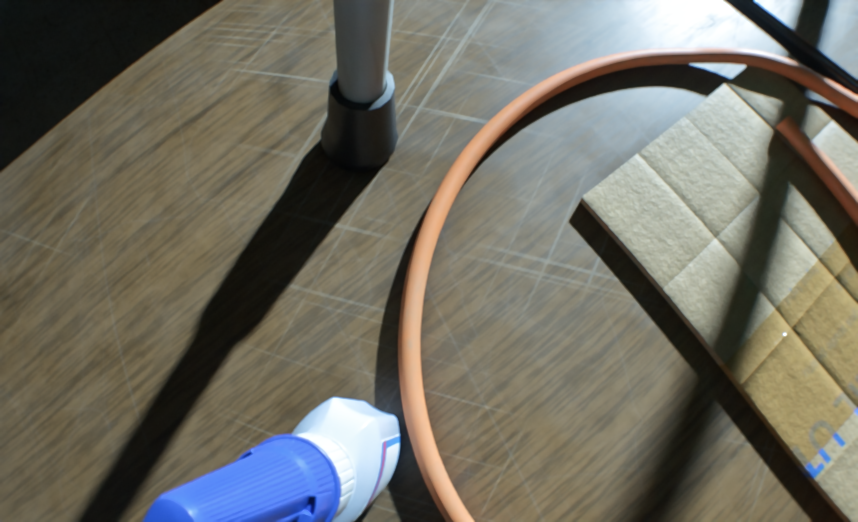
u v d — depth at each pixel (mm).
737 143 172
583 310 161
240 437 156
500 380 156
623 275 164
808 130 172
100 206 190
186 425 159
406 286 162
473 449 150
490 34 201
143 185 191
